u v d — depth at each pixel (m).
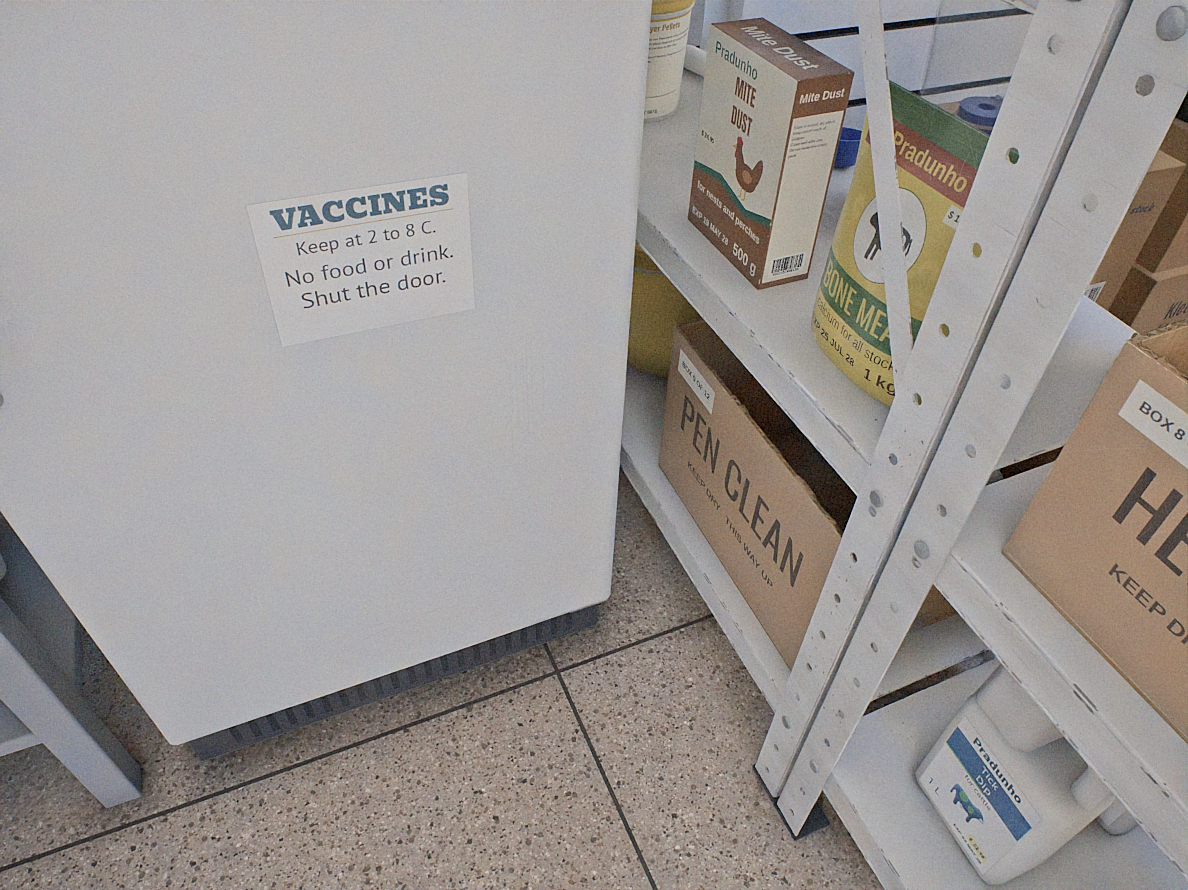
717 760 0.875
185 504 0.588
